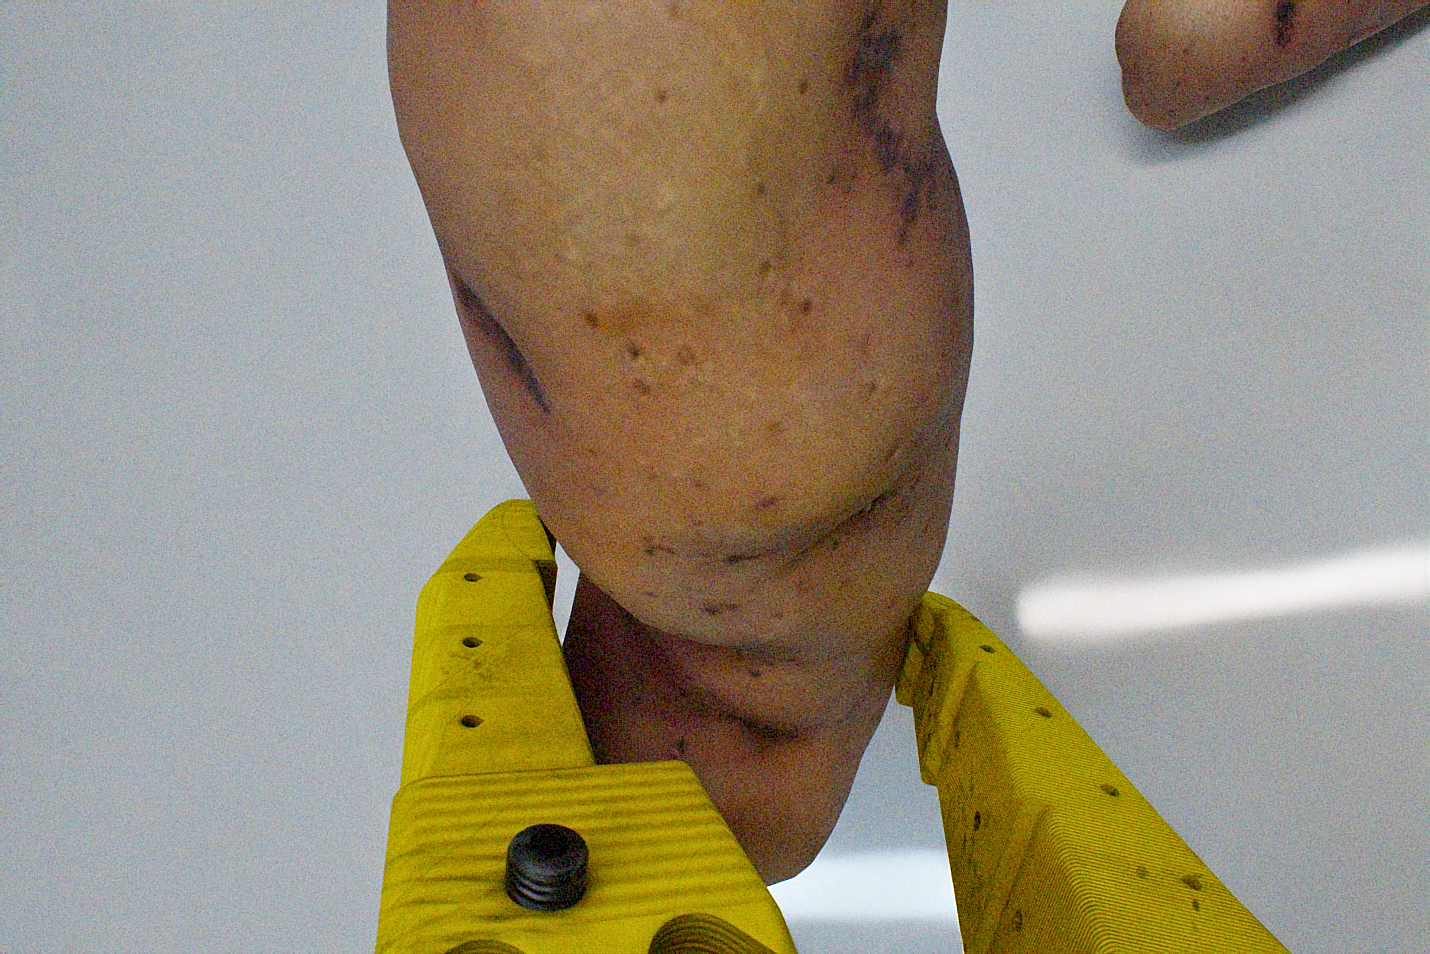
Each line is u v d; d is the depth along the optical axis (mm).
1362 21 204
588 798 55
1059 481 236
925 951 231
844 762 109
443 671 81
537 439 64
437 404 297
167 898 304
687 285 52
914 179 58
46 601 337
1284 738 214
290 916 288
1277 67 206
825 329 56
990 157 253
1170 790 219
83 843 317
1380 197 222
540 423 62
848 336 57
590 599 101
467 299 63
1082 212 243
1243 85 207
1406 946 202
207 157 342
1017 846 85
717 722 97
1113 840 81
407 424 299
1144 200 239
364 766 287
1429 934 201
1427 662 207
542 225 51
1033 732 92
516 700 80
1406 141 222
